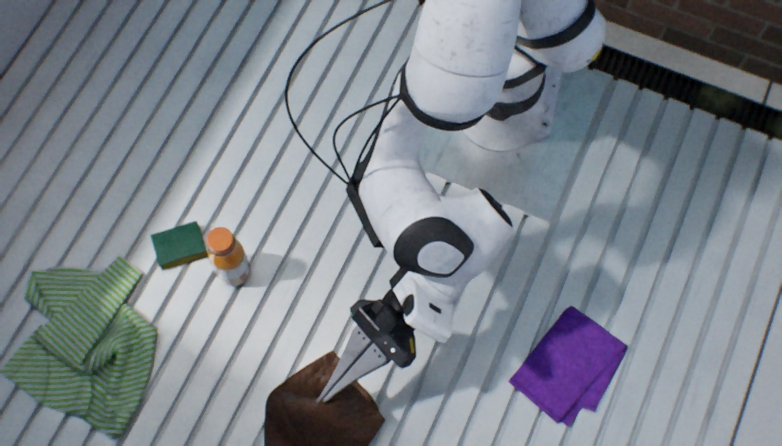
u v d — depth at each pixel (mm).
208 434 1514
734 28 2537
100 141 1706
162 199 1677
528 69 1495
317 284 1607
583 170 1688
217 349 1565
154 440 1519
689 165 1693
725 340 1574
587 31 1338
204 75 1758
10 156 1694
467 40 1036
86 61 1767
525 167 1679
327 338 1573
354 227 1646
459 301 1610
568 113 1719
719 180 1682
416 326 1267
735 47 2600
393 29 1796
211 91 1745
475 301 1597
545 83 1643
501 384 1545
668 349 1569
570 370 1538
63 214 1653
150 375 1548
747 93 2645
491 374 1564
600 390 1532
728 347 1582
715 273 1618
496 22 1030
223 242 1474
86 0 1817
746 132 1718
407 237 1208
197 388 1541
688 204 1666
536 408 1531
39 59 1770
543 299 1599
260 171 1685
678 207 1663
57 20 1800
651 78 2692
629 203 1665
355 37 1789
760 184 1680
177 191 1670
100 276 1606
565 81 1744
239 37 1788
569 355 1547
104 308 1568
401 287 1308
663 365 1558
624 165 1692
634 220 1653
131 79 1753
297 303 1596
